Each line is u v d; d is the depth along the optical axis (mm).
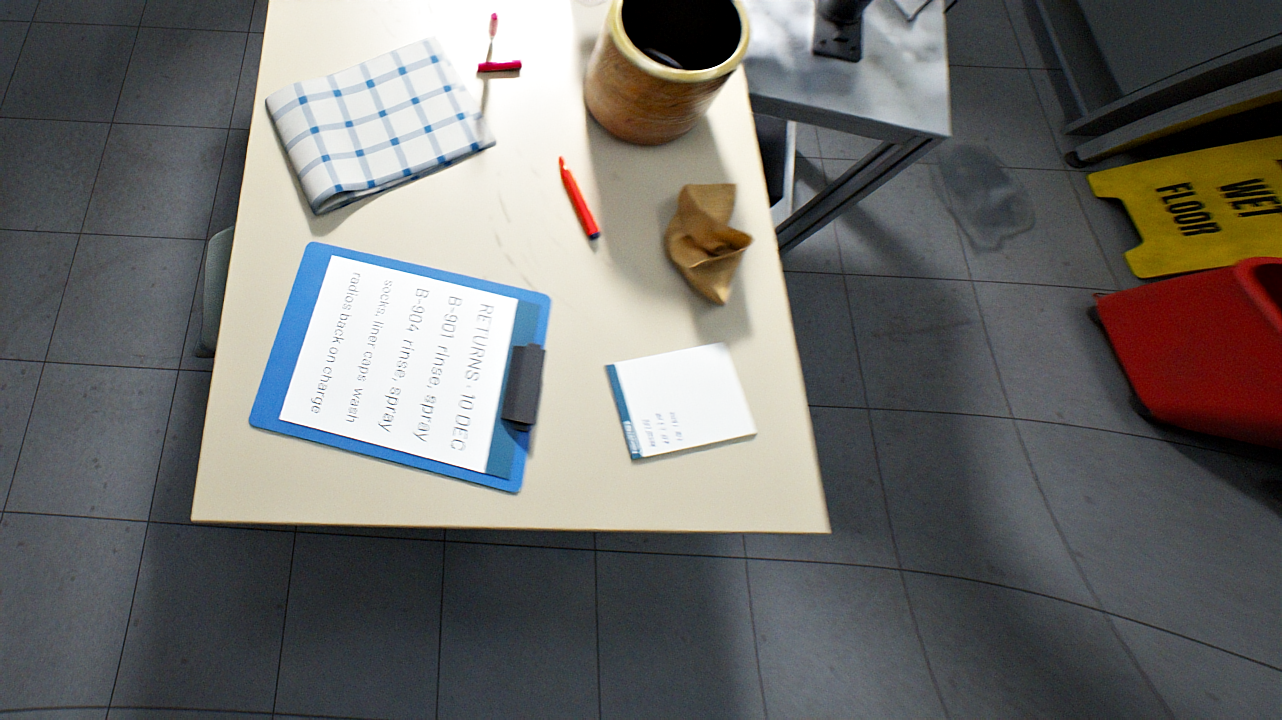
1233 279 1371
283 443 812
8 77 1884
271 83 1015
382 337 858
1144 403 1493
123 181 1757
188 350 1583
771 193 1474
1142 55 1659
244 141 1804
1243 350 1365
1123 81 1688
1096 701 1350
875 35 1129
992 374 1563
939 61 1109
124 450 1495
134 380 1556
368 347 853
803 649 1349
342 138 964
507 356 848
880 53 1115
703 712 1307
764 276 896
